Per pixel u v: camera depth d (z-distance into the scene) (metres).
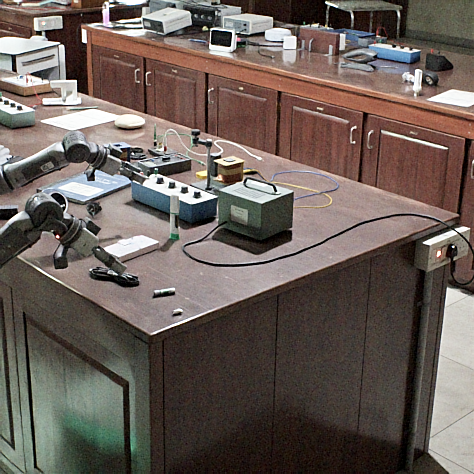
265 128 5.188
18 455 2.878
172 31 5.992
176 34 6.011
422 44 11.126
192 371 2.238
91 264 2.458
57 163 2.522
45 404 2.643
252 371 2.399
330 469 2.794
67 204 2.702
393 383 2.907
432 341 3.002
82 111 4.016
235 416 2.403
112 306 2.223
